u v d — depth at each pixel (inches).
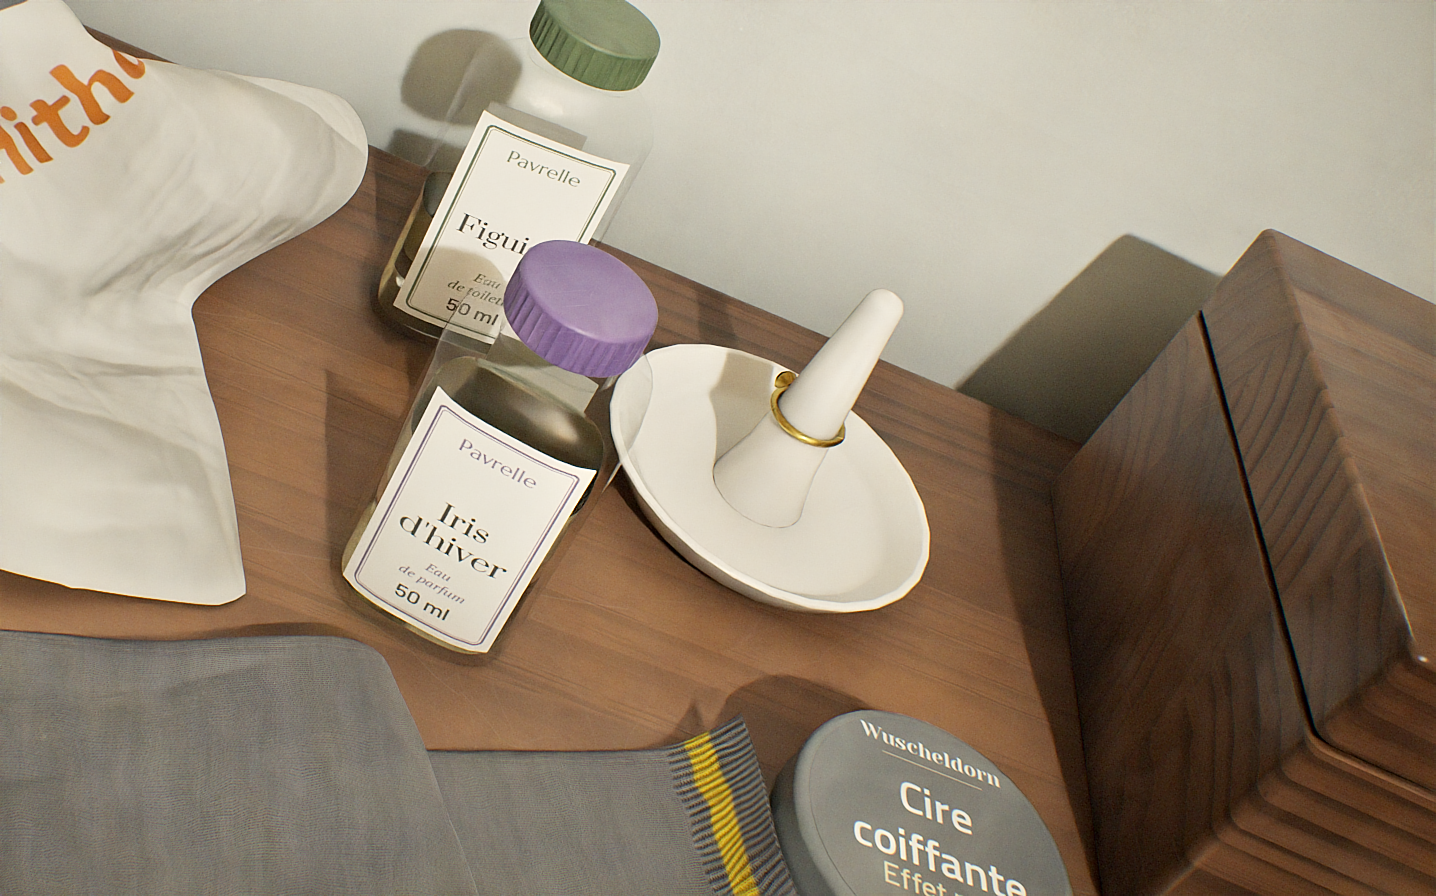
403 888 13.39
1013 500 21.53
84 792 13.57
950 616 19.38
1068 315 23.15
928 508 20.73
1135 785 17.24
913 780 15.37
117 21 22.58
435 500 15.00
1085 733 18.59
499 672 16.24
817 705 17.52
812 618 18.48
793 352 22.13
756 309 22.56
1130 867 16.72
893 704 17.96
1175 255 22.42
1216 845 15.78
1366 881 15.68
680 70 21.88
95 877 13.08
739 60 21.69
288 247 19.81
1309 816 15.37
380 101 22.72
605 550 18.04
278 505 16.76
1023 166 21.99
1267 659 16.03
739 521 18.89
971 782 15.63
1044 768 18.10
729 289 23.65
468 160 17.93
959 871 14.77
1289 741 15.22
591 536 18.12
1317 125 21.13
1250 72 20.87
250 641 14.84
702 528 18.53
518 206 18.15
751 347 21.85
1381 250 21.97
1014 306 23.19
